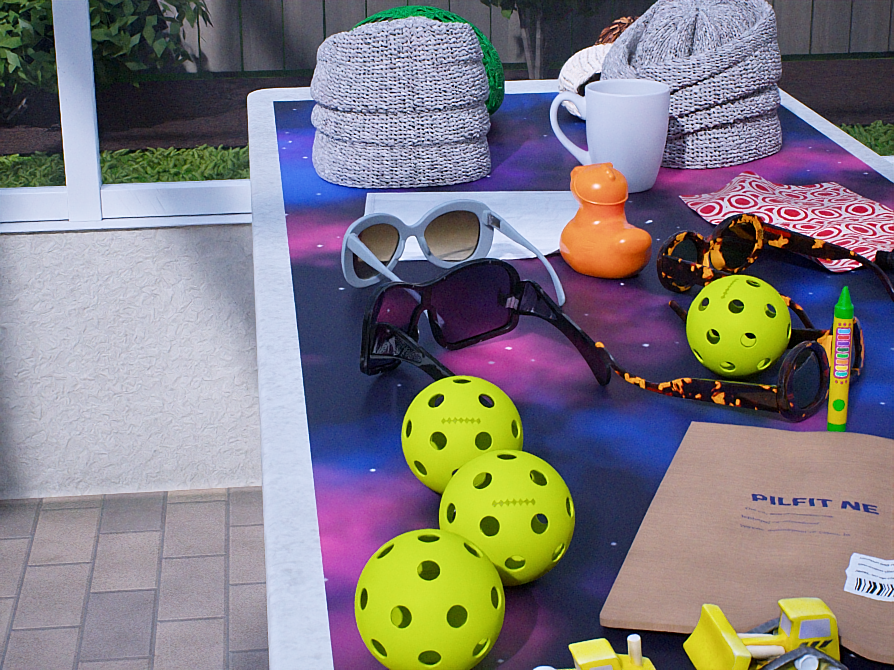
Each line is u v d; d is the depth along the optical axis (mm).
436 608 843
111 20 5284
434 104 1784
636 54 1925
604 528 1046
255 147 1992
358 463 1141
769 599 938
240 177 4885
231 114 5656
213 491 2918
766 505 1062
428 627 843
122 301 2811
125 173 4909
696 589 955
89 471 2896
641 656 841
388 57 1774
